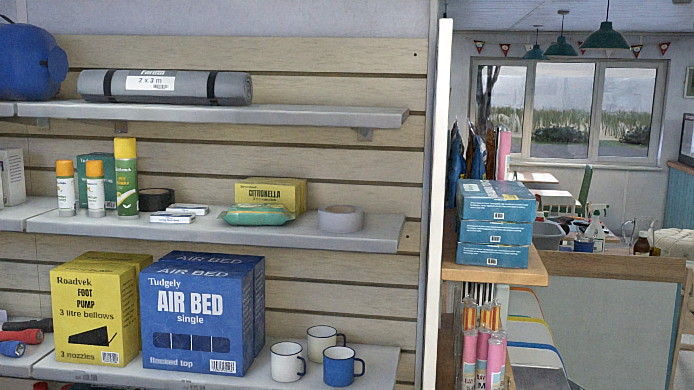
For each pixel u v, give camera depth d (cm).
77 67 191.9
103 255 188.4
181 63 186.7
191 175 194.0
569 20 591.6
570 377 327.4
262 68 183.4
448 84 87.7
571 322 322.0
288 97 183.8
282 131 185.9
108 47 189.2
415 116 179.3
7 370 177.4
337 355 173.4
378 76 180.1
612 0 430.0
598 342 321.8
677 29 678.2
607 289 316.2
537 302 274.8
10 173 184.4
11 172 184.8
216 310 168.9
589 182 699.8
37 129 197.2
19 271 207.8
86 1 189.5
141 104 170.1
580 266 316.1
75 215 175.5
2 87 169.9
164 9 186.4
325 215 162.8
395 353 187.8
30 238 204.9
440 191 90.6
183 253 188.3
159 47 186.8
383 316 193.1
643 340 318.2
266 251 193.6
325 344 179.3
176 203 193.9
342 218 161.5
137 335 182.7
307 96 182.9
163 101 171.1
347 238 157.5
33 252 205.7
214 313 169.1
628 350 320.3
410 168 182.2
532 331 240.7
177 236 164.3
